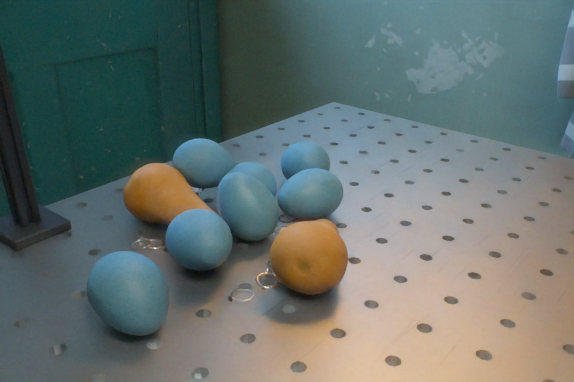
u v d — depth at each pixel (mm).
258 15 1613
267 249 572
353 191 698
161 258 552
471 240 598
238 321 469
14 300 487
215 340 448
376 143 850
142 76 1593
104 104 1529
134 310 424
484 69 1262
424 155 812
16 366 417
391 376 417
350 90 1510
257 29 1634
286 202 594
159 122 1702
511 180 741
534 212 660
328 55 1512
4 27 1265
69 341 442
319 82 1565
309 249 471
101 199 662
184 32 1651
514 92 1240
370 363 429
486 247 586
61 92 1430
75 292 501
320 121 935
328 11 1462
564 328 472
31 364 419
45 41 1346
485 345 450
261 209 554
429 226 623
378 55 1417
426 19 1304
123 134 1608
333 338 453
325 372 419
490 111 1289
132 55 1553
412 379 415
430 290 516
